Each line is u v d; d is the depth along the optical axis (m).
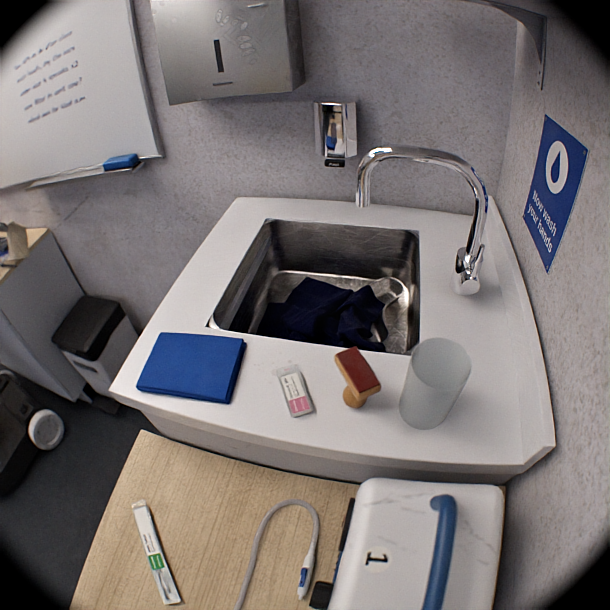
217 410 0.443
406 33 0.500
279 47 0.494
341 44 0.550
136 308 1.375
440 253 0.637
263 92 0.565
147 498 0.475
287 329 0.696
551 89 0.347
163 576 0.374
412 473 0.421
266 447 0.458
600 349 0.262
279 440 0.411
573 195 0.330
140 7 0.523
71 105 0.728
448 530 0.223
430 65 0.536
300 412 0.425
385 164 0.723
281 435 0.413
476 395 0.422
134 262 1.166
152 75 0.661
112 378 1.267
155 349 0.507
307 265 0.835
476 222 0.467
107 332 1.223
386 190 0.769
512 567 0.298
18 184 0.988
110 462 1.246
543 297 0.429
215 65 0.537
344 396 0.419
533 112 0.432
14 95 0.702
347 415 0.426
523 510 0.340
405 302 0.758
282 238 0.794
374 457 0.387
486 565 0.225
